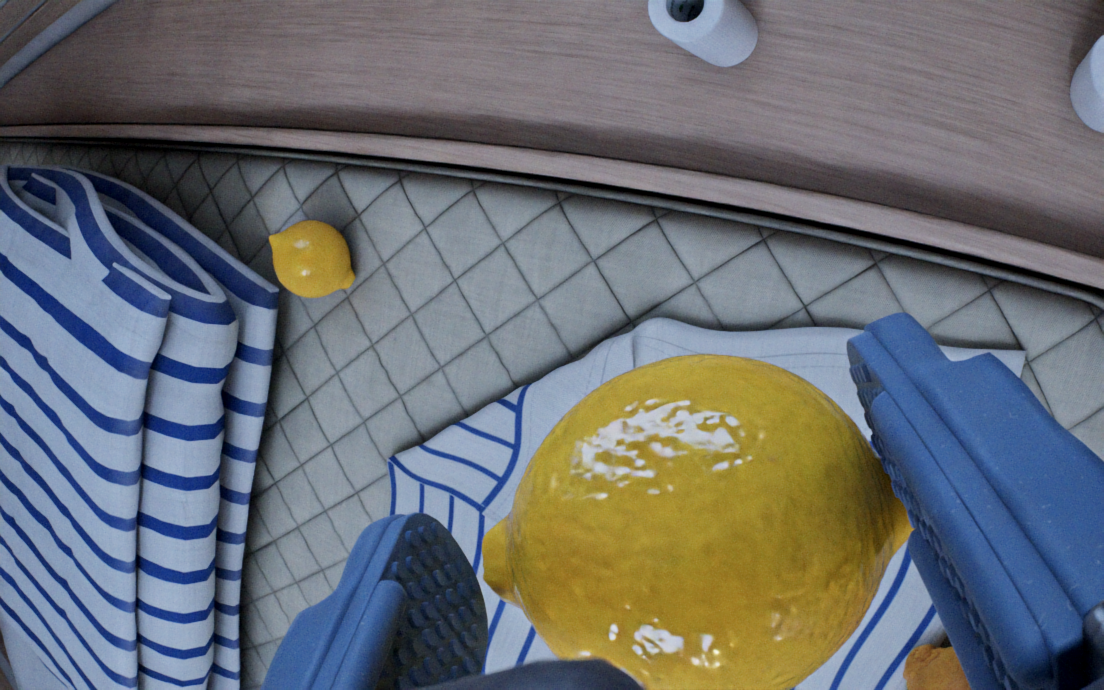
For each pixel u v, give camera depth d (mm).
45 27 792
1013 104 364
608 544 102
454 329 563
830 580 98
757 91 440
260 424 645
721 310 464
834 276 428
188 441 567
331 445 651
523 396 523
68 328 539
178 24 712
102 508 553
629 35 474
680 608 97
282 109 639
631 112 482
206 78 692
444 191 555
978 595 54
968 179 386
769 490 98
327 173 613
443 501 585
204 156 701
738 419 105
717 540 96
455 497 579
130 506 553
